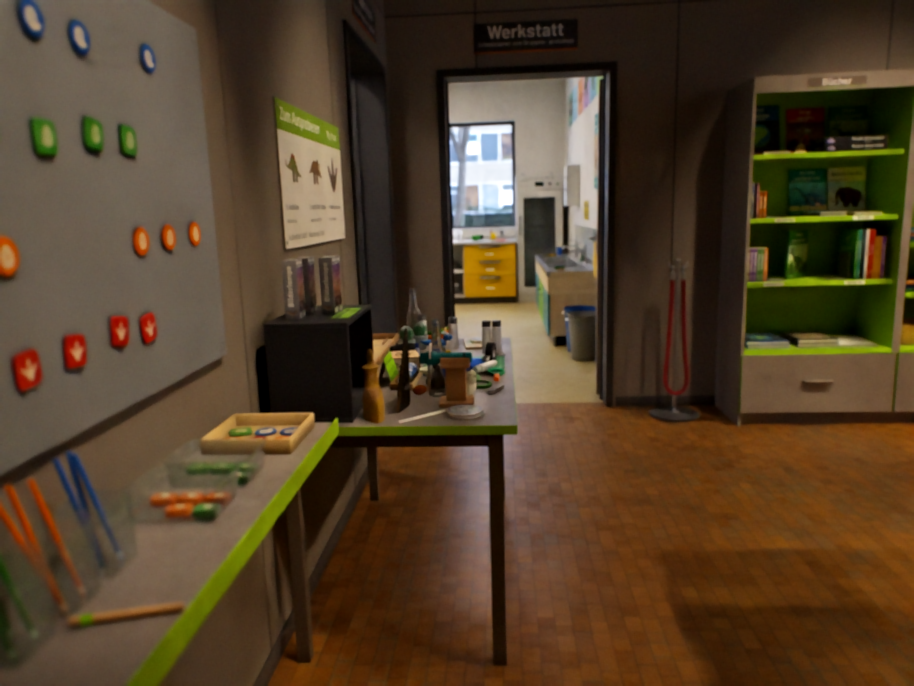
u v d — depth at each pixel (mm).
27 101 1018
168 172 1440
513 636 2207
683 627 2229
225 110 1786
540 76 4423
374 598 2446
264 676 1987
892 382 4058
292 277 1942
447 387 2086
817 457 3648
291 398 1950
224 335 1711
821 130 4223
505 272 9682
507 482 3435
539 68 4297
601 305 4712
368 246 4378
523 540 2835
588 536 2853
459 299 9854
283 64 2274
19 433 988
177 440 1493
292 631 2248
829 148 3935
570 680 1997
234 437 1625
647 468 3562
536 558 2688
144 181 1343
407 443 1969
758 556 2657
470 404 2063
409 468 3660
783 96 4236
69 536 1122
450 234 4673
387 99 4368
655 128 4329
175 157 1472
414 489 3384
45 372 1045
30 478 1033
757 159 3958
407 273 4595
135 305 1301
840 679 1974
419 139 4432
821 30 4169
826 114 4240
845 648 2108
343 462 3010
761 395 4121
